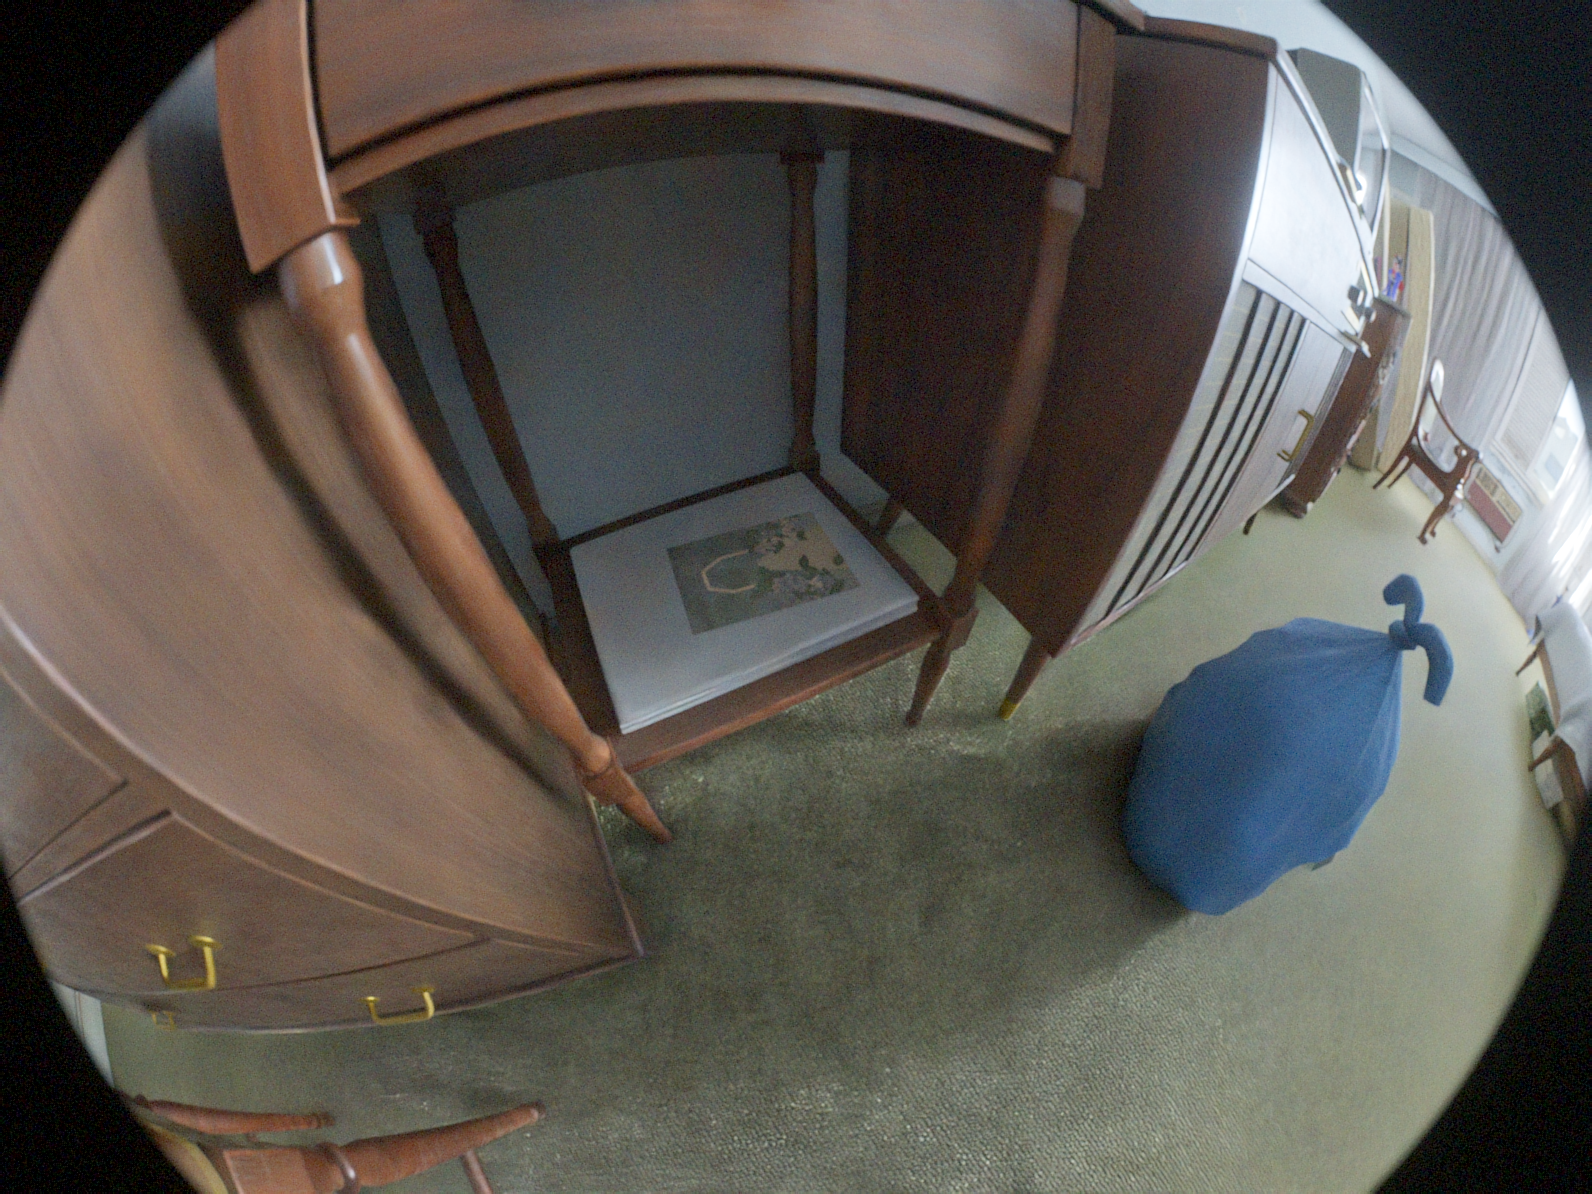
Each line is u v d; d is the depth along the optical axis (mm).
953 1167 273
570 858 355
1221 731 360
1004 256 302
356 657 167
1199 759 379
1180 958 386
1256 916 390
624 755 384
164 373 51
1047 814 540
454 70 54
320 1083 242
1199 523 450
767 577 483
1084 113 125
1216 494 416
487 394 380
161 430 55
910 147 233
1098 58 96
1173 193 156
